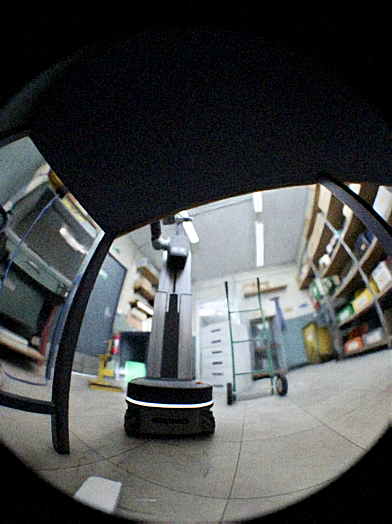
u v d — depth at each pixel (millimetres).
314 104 110
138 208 455
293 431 246
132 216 481
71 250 1637
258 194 2120
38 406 122
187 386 505
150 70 104
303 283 2799
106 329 2041
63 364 239
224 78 126
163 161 330
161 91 162
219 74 117
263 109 181
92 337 1743
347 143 153
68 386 223
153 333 833
